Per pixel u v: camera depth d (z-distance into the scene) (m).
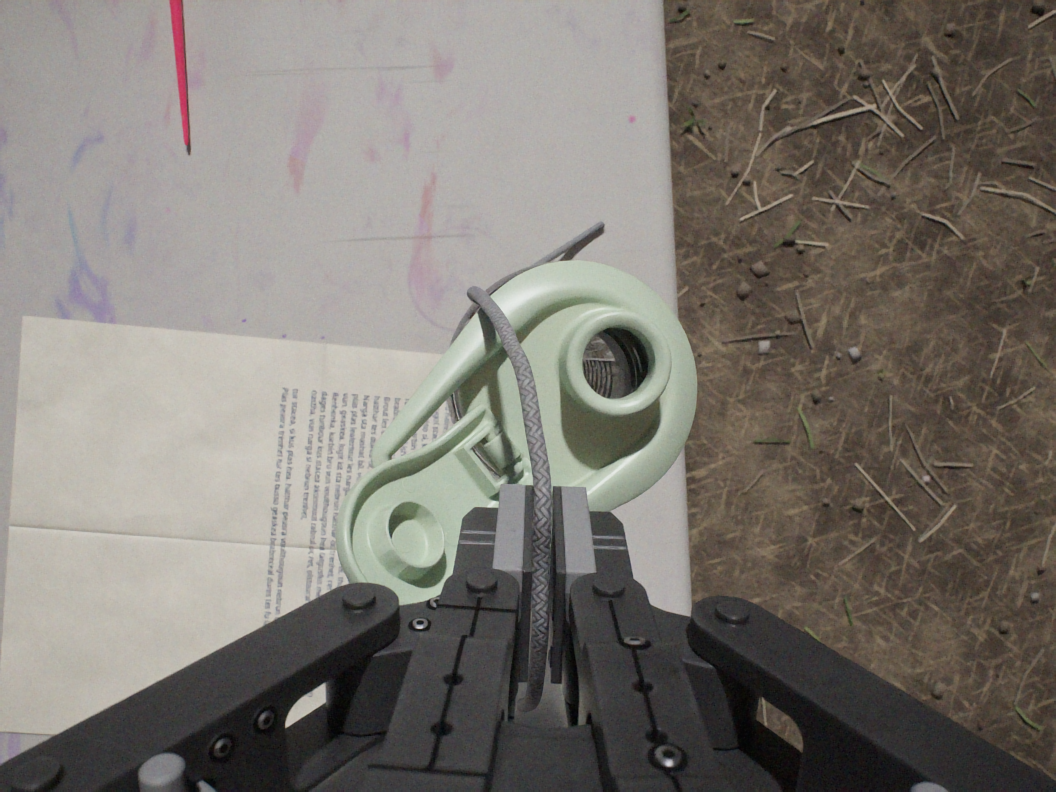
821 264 1.224
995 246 1.242
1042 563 1.271
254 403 0.449
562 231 0.457
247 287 0.446
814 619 1.253
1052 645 1.283
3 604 0.445
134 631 0.450
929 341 1.243
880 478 1.248
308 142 0.444
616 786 0.091
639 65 0.455
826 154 1.216
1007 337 1.251
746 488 1.231
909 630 1.264
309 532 0.454
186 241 0.442
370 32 0.444
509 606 0.134
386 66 0.445
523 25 0.449
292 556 0.454
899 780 0.106
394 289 0.452
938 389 1.248
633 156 0.457
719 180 1.207
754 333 1.223
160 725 0.107
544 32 0.450
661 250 0.462
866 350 1.236
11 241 0.436
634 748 0.099
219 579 0.452
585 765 0.104
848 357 1.235
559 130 0.453
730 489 1.233
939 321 1.242
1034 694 1.285
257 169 0.443
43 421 0.441
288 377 0.449
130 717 0.108
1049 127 1.239
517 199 0.454
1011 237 1.243
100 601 0.448
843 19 1.208
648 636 0.128
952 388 1.249
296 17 0.440
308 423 0.451
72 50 0.433
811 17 1.204
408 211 0.450
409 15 0.445
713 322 1.217
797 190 1.216
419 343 0.454
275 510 0.452
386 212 0.449
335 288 0.449
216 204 0.443
